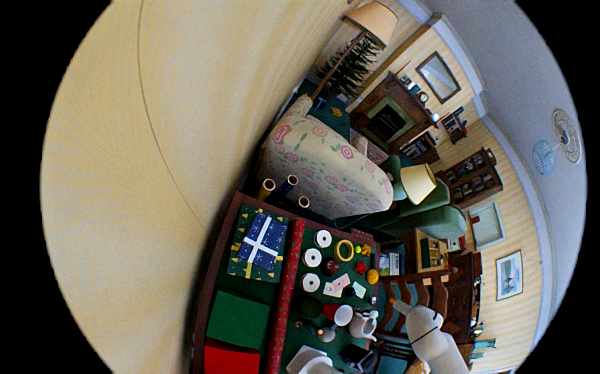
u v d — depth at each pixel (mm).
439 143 3172
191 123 117
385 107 2549
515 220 1072
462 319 1024
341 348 427
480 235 1737
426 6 854
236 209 500
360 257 683
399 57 1691
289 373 279
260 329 289
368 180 649
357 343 465
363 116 2644
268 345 334
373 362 318
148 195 84
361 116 2556
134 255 67
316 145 572
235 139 342
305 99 1228
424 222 1066
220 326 243
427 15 1019
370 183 654
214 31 62
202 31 52
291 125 581
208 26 53
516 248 890
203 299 317
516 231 994
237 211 499
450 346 125
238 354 227
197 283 424
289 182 639
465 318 990
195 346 214
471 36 646
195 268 352
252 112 370
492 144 1797
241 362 214
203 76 92
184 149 126
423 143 3095
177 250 183
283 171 793
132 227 65
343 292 562
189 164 153
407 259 1002
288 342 368
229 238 448
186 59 59
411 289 1763
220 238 432
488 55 625
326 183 744
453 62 1349
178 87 70
